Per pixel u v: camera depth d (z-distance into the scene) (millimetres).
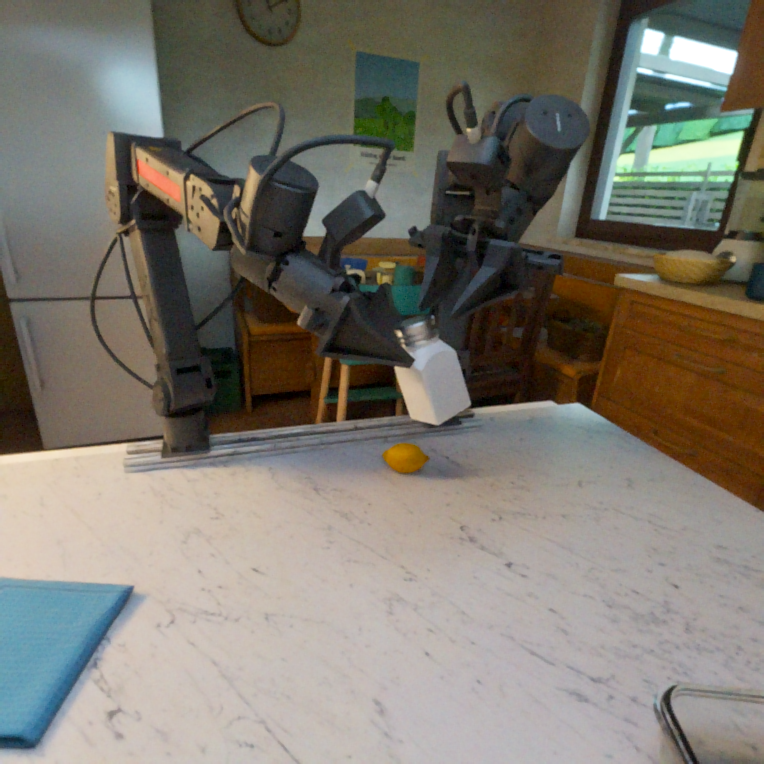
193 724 393
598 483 770
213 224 461
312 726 396
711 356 1530
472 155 412
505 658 466
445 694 429
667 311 1659
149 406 2116
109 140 597
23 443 2139
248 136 2476
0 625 459
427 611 513
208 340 2778
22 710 384
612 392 1899
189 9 2199
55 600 489
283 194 404
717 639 501
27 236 1730
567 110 437
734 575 592
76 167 1711
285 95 2472
